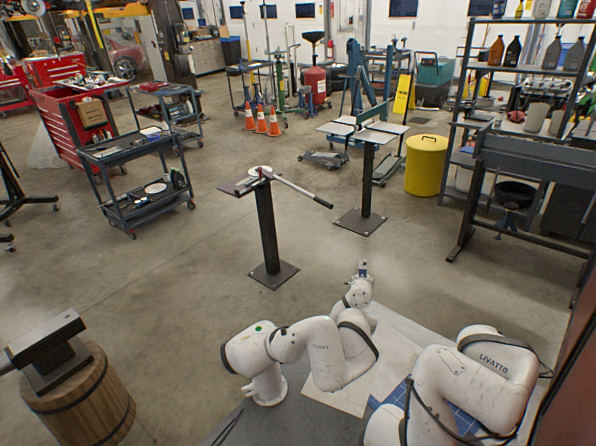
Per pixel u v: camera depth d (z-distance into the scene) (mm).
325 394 1211
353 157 4974
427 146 3660
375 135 2911
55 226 3938
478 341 686
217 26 10596
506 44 6133
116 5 6208
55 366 1705
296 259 3191
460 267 2966
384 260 3103
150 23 9151
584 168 2335
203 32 10116
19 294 3040
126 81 4540
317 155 4829
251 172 2524
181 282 3034
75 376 1725
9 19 8043
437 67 6083
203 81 9976
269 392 1171
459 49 6637
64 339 1690
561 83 3931
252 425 1141
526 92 4217
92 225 3905
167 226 3790
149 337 2564
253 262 3195
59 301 2936
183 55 6029
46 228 3915
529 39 5897
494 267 2940
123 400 1985
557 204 3032
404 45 6936
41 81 7387
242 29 9922
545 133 2920
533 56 6025
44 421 1725
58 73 7568
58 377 1678
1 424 2097
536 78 4127
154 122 6990
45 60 7330
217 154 5391
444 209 3718
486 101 5040
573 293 2600
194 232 3661
